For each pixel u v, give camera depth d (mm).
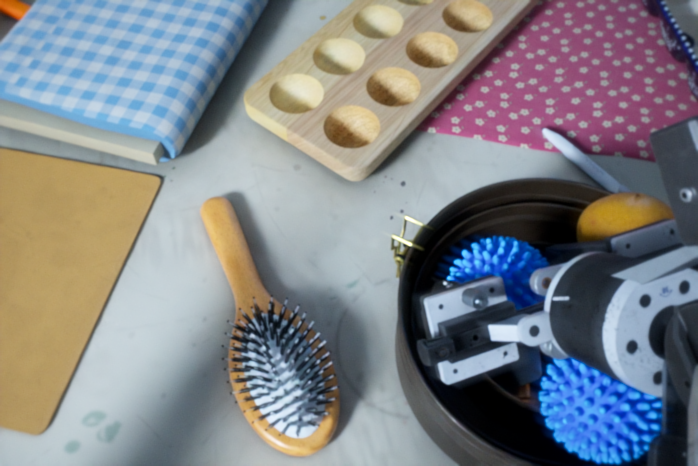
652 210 430
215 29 628
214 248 552
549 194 506
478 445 401
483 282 345
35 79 592
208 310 521
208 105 638
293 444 451
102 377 492
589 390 367
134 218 565
